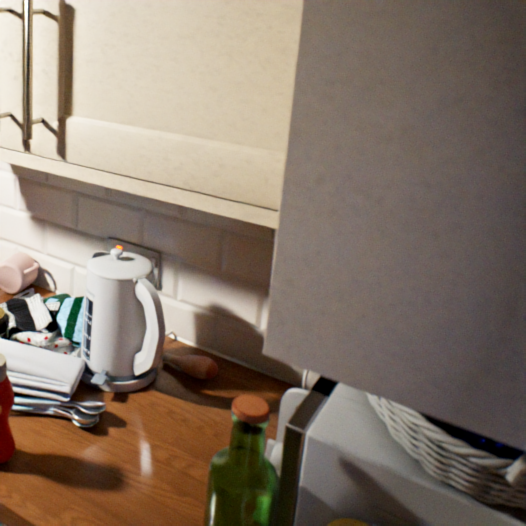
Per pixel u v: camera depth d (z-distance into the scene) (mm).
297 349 577
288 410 916
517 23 432
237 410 740
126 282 1221
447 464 662
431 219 488
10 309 1487
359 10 492
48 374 1208
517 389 475
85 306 1287
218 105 947
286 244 564
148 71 1010
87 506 980
